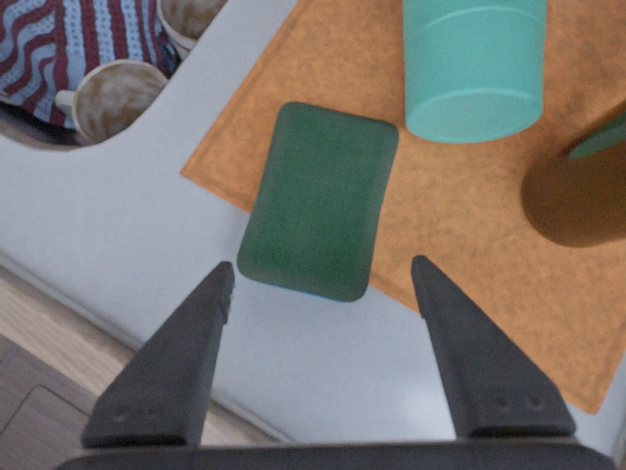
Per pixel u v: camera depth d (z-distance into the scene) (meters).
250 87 0.247
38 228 0.231
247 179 0.236
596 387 0.218
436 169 0.240
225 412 0.208
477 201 0.236
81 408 1.055
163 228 0.233
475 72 0.180
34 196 0.235
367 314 0.226
